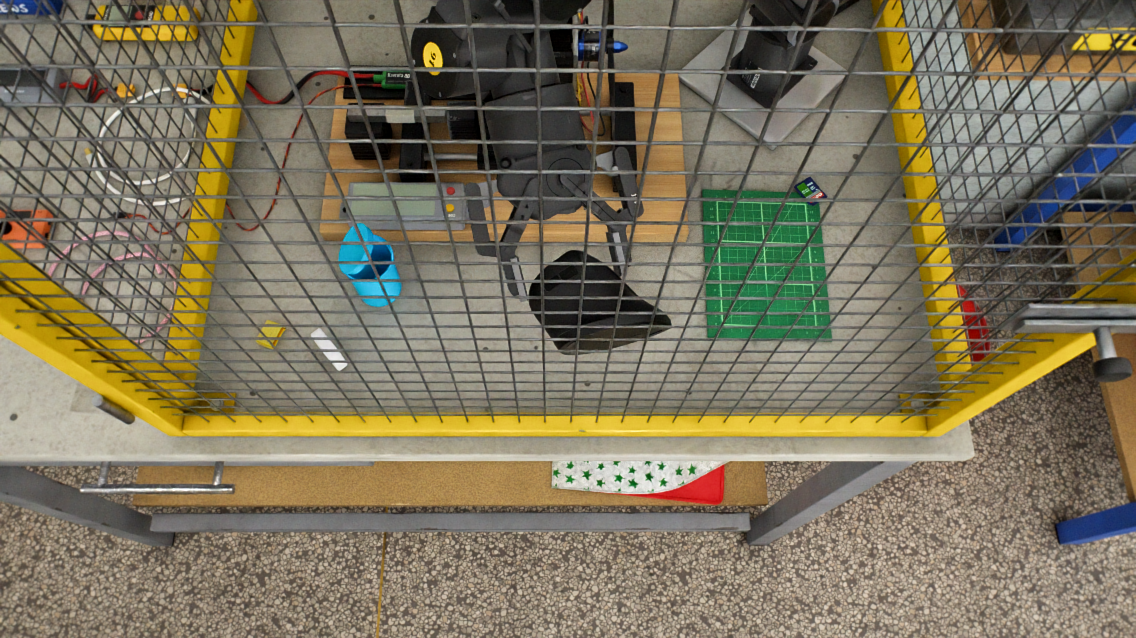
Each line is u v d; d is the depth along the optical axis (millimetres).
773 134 991
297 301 910
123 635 1571
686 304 917
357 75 986
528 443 856
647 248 942
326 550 1635
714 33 1057
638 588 1619
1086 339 602
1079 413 1767
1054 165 1689
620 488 1485
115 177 959
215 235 902
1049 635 1601
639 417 840
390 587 1611
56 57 1025
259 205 953
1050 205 1706
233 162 974
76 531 1640
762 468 1509
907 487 1702
